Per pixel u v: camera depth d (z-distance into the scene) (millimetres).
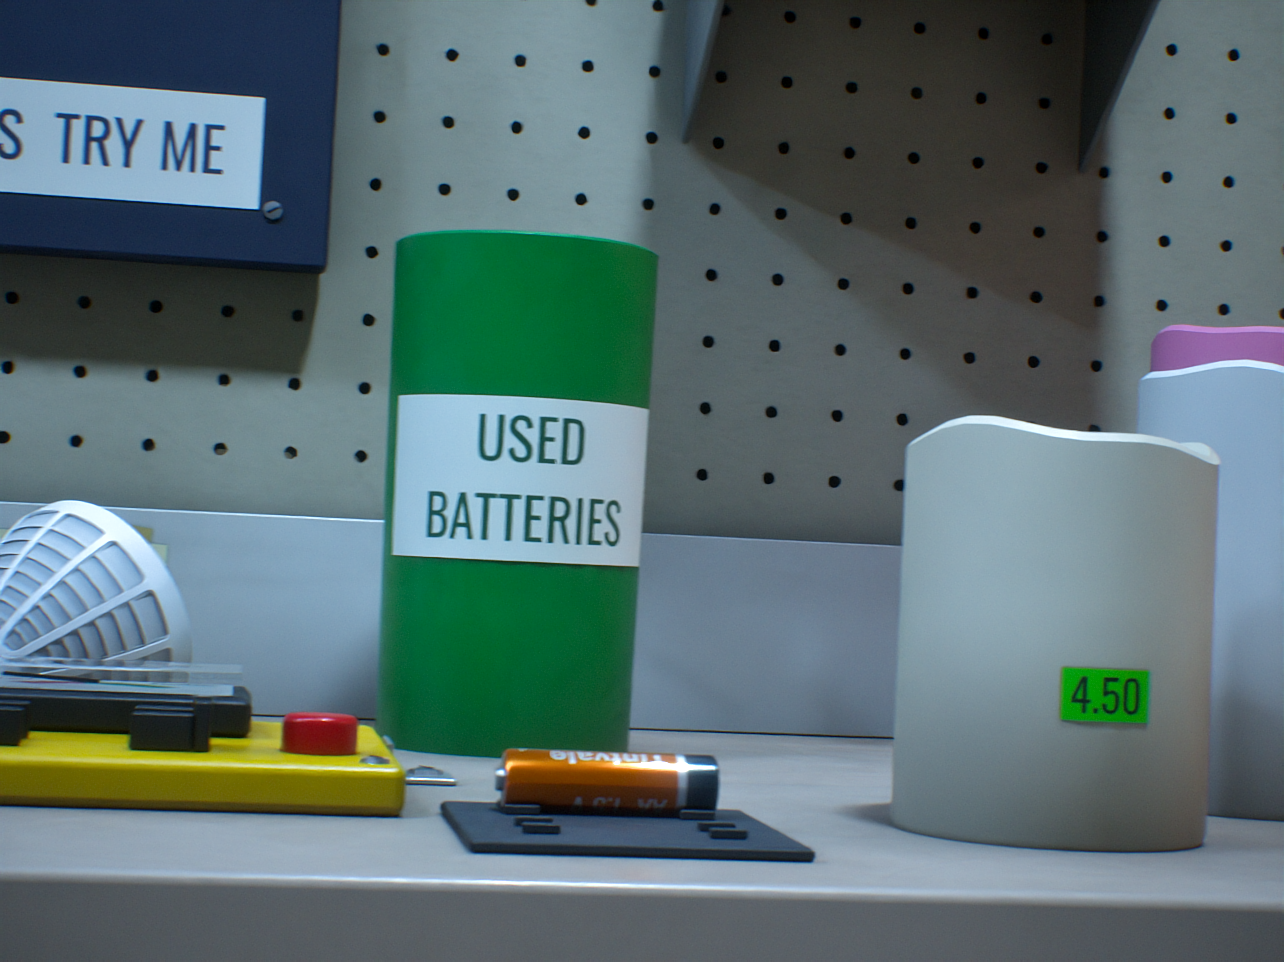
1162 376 666
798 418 892
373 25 871
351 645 850
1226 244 986
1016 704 547
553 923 454
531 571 722
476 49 877
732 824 522
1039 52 913
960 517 558
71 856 455
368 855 477
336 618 849
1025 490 549
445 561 726
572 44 883
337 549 850
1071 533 546
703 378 887
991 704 549
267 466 859
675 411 884
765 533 888
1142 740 547
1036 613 547
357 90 869
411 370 739
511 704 720
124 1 837
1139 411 681
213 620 842
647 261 750
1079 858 530
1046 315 909
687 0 891
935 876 486
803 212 895
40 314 848
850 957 464
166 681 730
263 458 859
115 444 851
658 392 884
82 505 732
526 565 722
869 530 895
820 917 463
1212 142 923
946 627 559
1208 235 921
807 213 895
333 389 864
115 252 834
